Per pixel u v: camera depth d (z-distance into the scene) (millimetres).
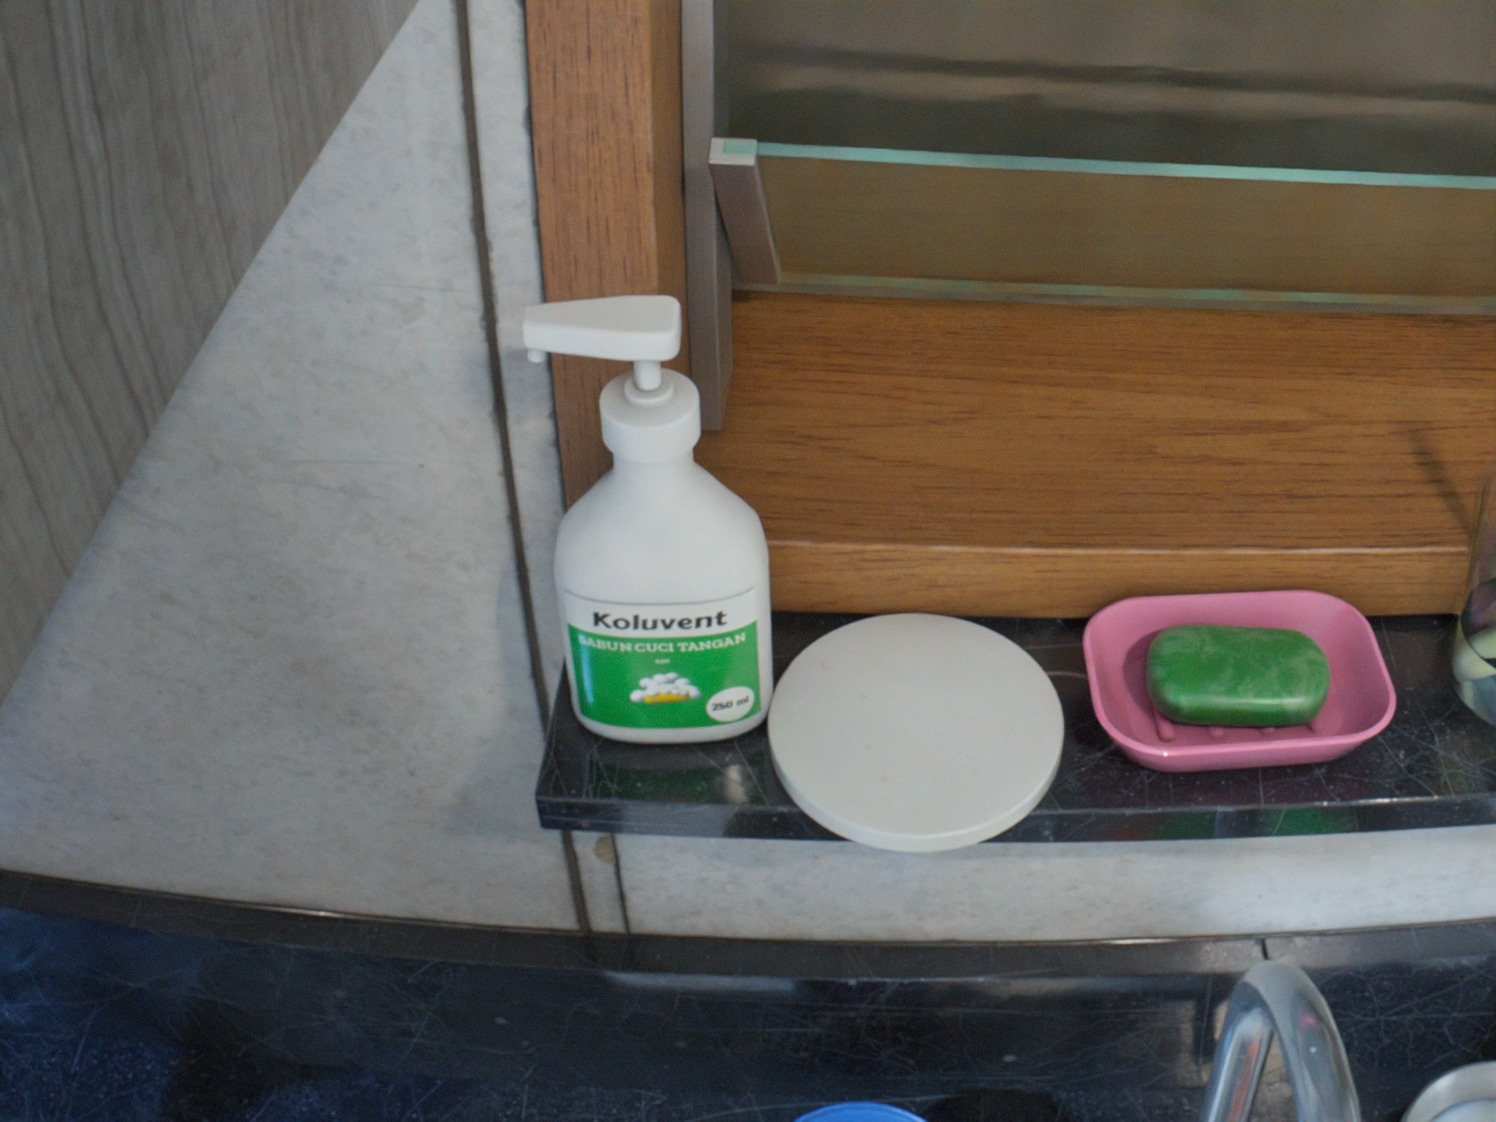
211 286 333
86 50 271
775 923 714
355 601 594
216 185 335
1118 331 754
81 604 577
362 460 565
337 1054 697
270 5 364
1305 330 775
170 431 547
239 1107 668
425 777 643
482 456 572
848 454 650
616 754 543
